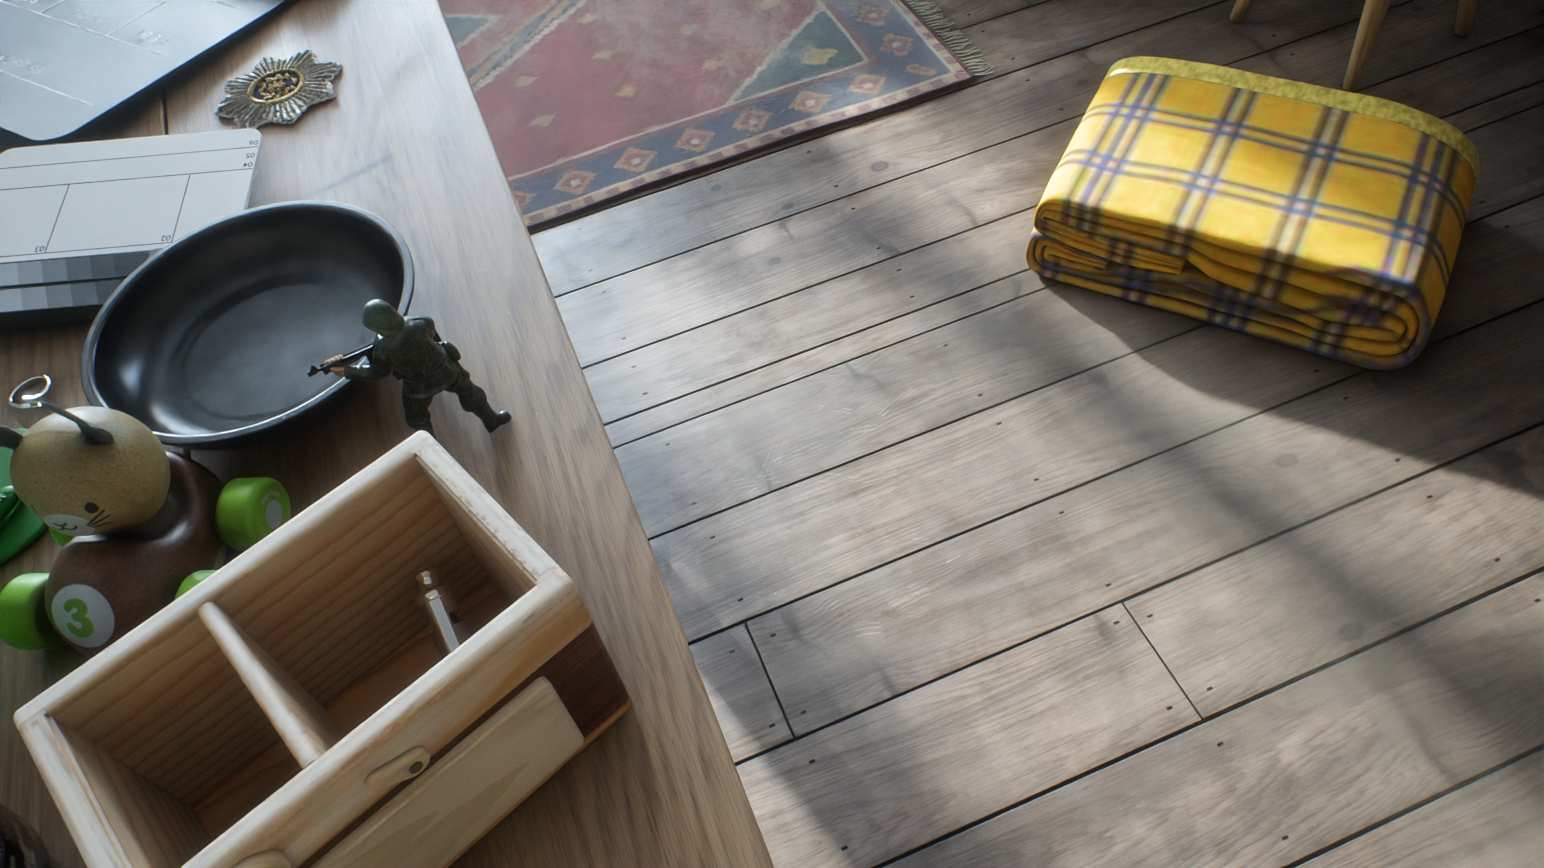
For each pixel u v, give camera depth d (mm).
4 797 402
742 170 1753
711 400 1469
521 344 515
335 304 522
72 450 388
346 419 498
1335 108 1471
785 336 1525
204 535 434
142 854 304
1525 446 1297
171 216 583
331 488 475
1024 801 1113
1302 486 1295
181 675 346
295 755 304
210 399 493
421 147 617
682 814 373
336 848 315
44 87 667
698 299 1587
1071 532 1290
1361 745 1106
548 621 328
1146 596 1230
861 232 1637
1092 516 1300
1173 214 1377
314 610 371
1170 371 1419
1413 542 1236
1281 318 1400
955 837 1093
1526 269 1462
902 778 1134
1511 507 1250
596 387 1504
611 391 1497
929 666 1206
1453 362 1382
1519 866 1024
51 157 610
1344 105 1471
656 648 412
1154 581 1240
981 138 1740
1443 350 1395
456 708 320
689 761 384
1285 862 1047
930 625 1236
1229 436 1349
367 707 400
